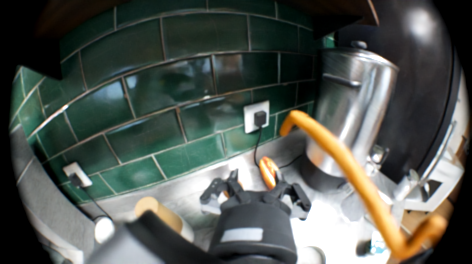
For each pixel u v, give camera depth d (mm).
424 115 129
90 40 103
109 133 202
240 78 314
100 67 144
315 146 318
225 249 63
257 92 357
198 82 269
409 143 208
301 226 256
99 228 138
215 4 203
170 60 222
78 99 131
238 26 250
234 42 265
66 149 128
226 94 317
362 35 290
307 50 381
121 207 259
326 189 312
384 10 137
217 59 266
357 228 190
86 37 93
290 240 67
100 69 145
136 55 179
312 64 423
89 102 152
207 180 385
